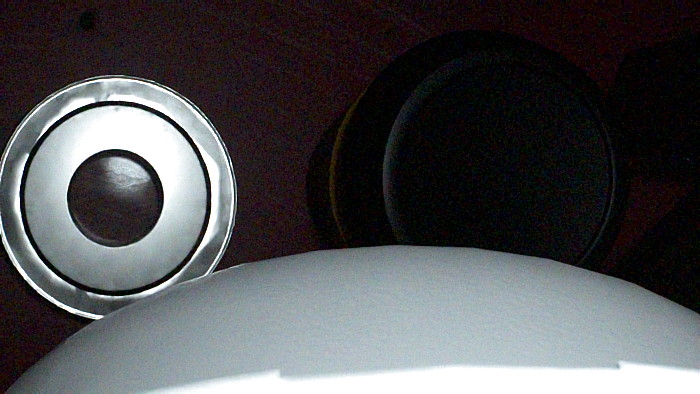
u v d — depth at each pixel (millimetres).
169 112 290
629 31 344
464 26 331
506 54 219
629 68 328
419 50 226
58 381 68
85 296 285
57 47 304
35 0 303
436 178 219
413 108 216
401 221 216
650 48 319
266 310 67
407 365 58
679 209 341
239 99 316
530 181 223
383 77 226
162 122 289
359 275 71
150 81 288
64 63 305
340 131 247
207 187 292
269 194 318
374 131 219
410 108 216
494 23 333
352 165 223
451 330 62
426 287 68
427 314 64
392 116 216
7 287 301
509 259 76
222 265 315
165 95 290
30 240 281
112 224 308
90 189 307
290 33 319
